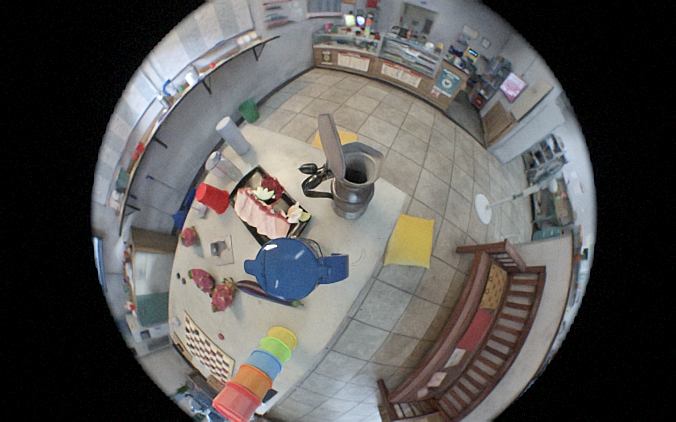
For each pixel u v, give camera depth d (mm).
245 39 485
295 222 412
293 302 334
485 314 619
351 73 1758
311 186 212
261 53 841
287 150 481
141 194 409
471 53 463
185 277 342
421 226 1058
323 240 416
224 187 441
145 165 376
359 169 318
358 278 395
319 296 379
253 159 470
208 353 247
